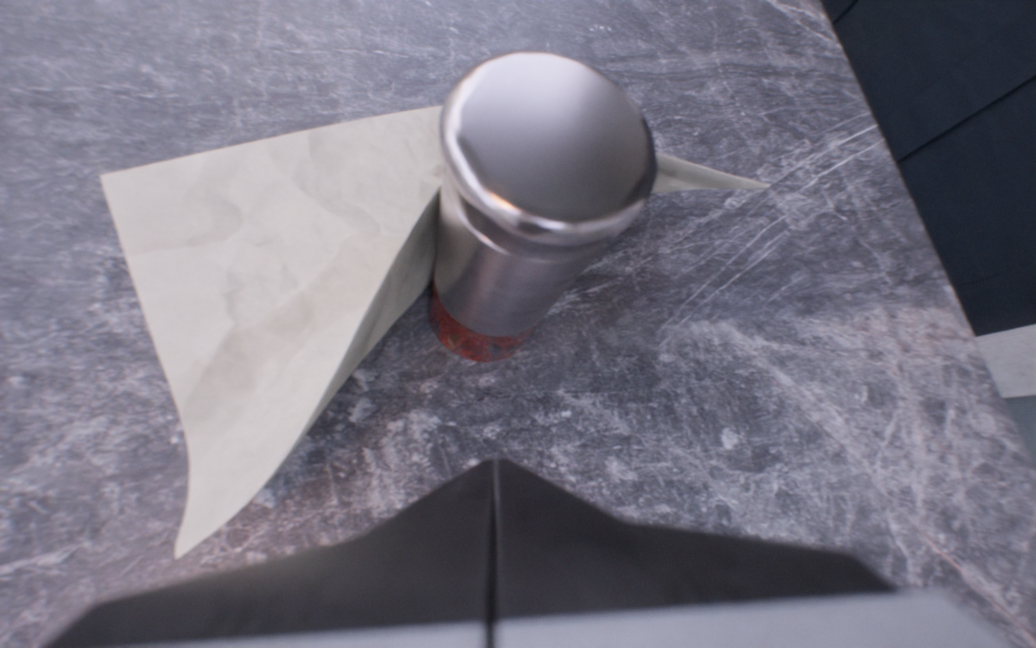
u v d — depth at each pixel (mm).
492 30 302
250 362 198
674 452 235
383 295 147
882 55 881
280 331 205
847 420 269
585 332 245
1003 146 717
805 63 380
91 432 177
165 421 184
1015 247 713
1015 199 708
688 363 255
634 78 321
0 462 167
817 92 370
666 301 265
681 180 197
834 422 266
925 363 300
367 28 277
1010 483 284
